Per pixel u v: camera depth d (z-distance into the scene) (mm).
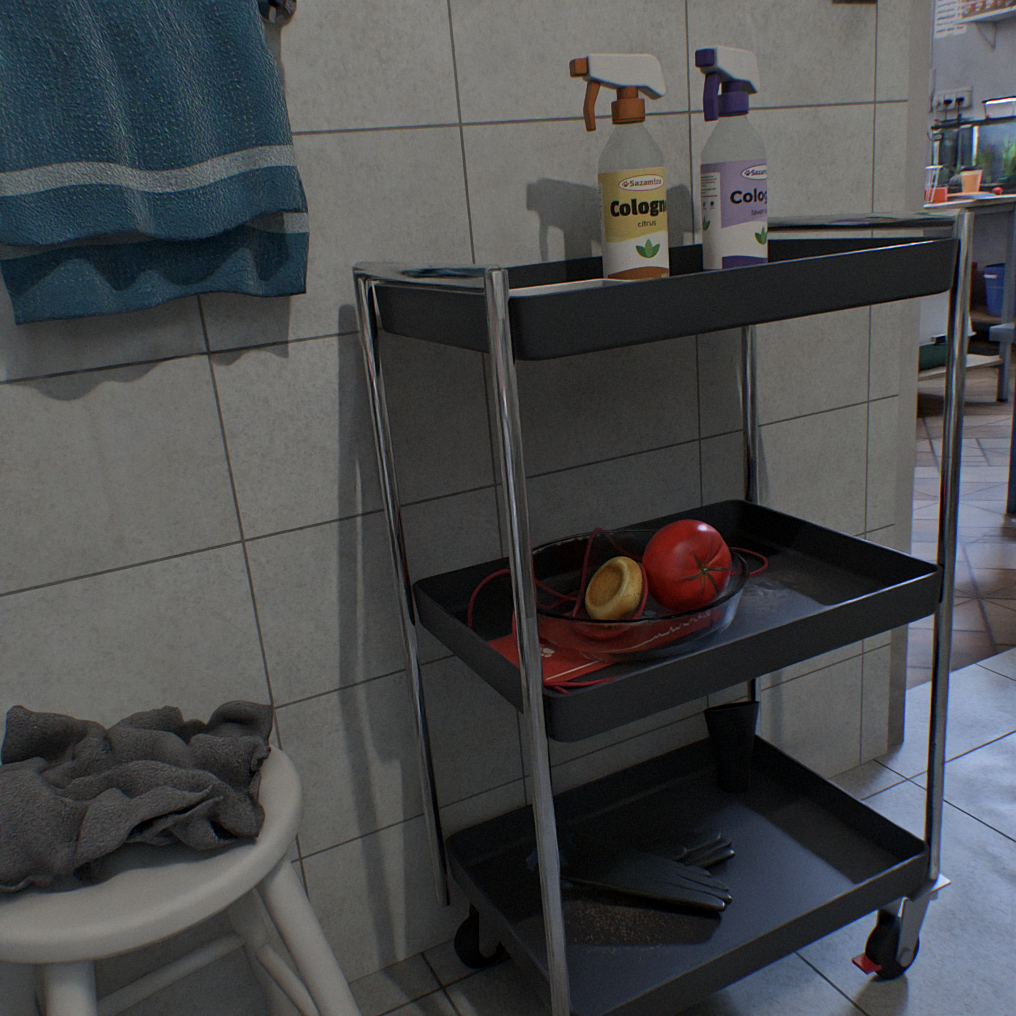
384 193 1024
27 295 846
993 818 1434
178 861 770
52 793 758
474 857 1232
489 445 1149
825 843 1205
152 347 956
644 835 1252
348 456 1073
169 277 895
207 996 1149
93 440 951
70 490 953
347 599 1112
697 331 799
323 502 1073
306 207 930
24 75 788
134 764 801
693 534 1011
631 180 979
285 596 1078
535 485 1190
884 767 1580
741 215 1029
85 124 805
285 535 1062
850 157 1293
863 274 862
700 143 1184
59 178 812
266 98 856
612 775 1309
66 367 926
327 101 977
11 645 961
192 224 858
